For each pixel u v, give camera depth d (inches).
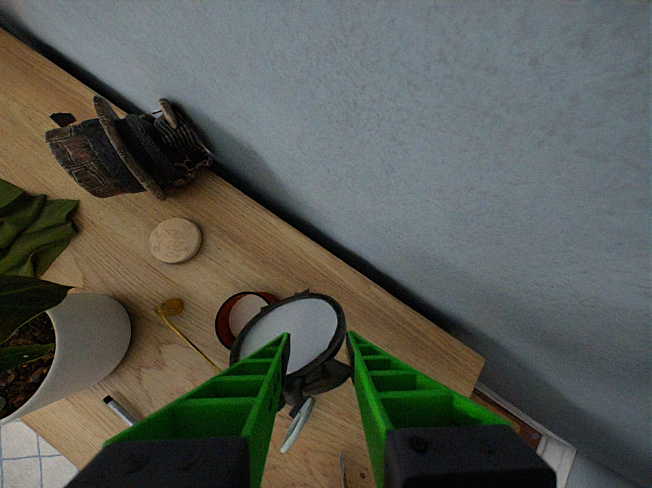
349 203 10.27
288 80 6.04
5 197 15.45
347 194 9.63
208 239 15.95
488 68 3.38
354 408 14.22
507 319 10.73
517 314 9.67
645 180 3.40
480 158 4.67
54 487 37.72
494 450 2.20
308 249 16.36
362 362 3.96
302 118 7.06
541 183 4.36
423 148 5.30
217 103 9.66
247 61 6.36
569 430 28.00
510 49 3.08
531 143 3.88
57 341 9.82
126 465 2.03
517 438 2.34
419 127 4.90
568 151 3.66
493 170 4.72
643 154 3.17
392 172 6.69
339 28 4.16
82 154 10.92
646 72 2.58
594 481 37.05
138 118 12.27
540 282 6.92
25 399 9.33
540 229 5.27
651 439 12.96
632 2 2.28
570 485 39.08
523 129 3.78
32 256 14.29
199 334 14.49
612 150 3.33
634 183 3.51
